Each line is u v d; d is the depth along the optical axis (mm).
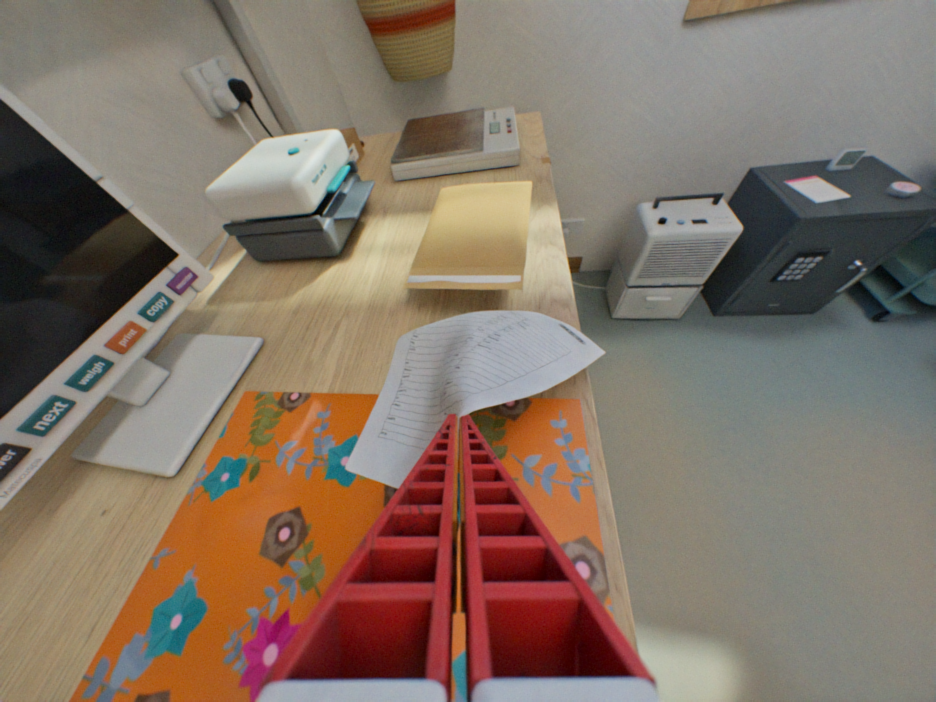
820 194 983
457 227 387
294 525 258
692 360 1235
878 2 790
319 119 939
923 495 880
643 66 933
